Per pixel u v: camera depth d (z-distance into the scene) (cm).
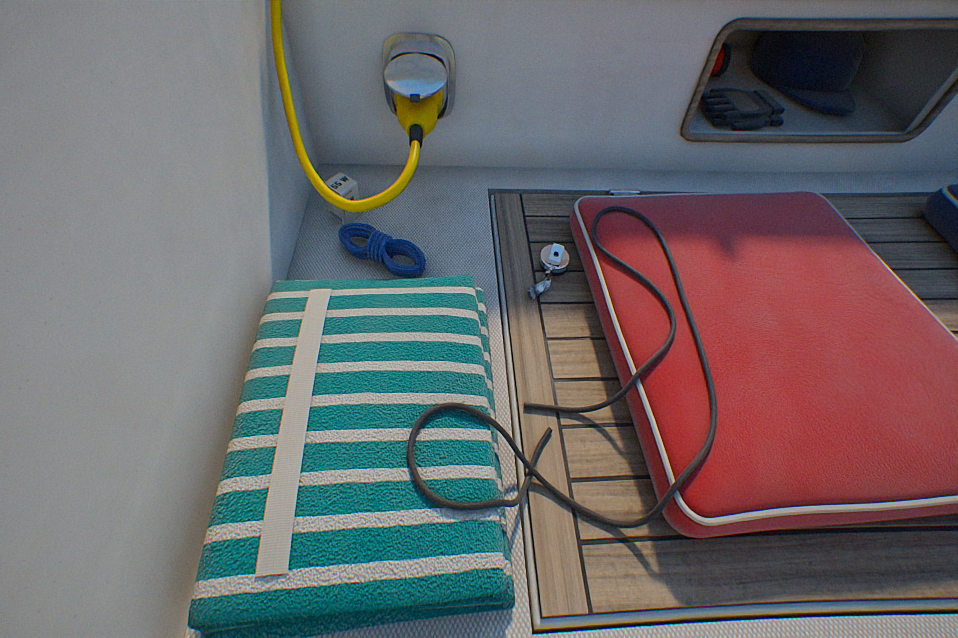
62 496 22.6
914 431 39.9
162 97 30.6
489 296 53.6
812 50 78.3
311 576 30.0
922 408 41.3
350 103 61.1
